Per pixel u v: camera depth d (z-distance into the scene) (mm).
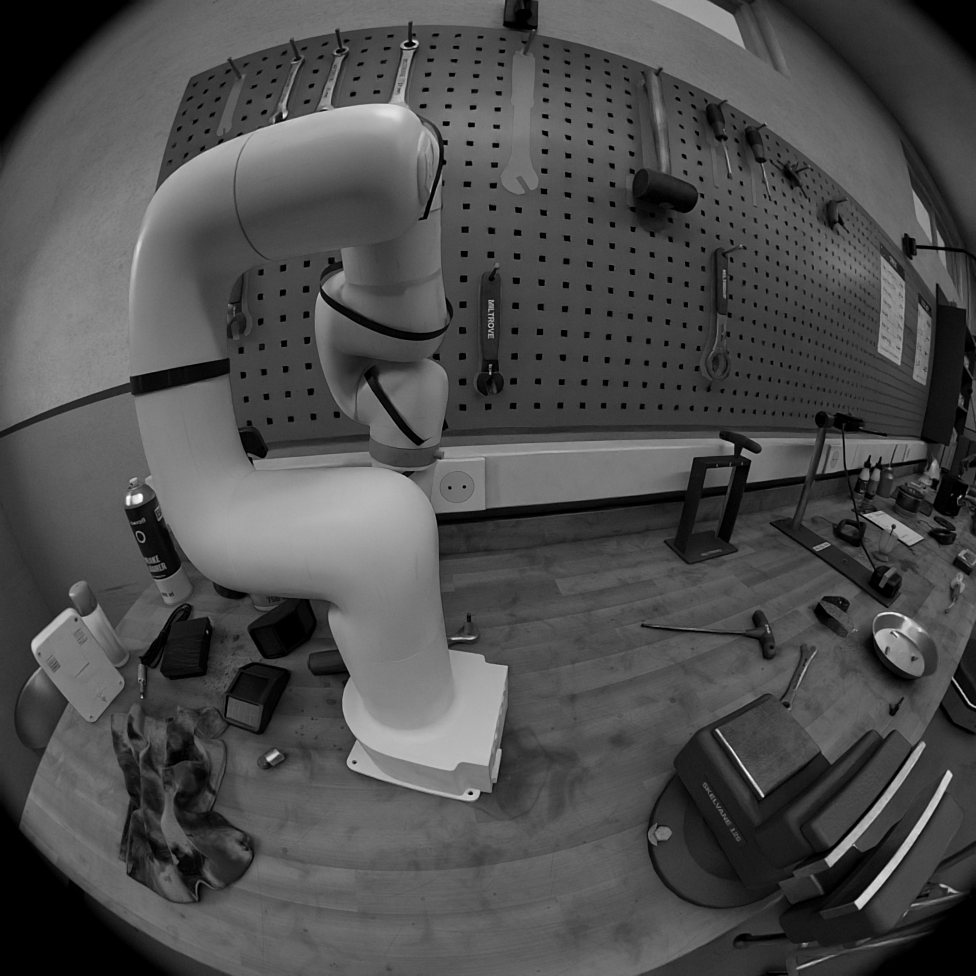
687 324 544
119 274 267
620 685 348
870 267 594
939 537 520
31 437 252
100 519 394
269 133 77
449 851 169
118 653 220
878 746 97
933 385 930
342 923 82
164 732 174
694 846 145
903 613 352
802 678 308
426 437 343
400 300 230
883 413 829
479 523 585
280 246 120
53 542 342
